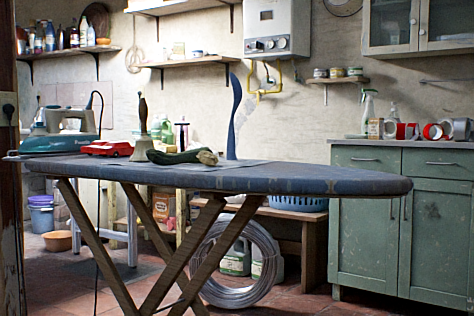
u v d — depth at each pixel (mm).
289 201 2895
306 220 2750
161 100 3941
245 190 946
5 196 1730
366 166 2519
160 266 3339
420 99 2766
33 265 3360
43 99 4864
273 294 2810
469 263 2266
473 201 2236
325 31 3070
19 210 1774
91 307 2615
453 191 2283
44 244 3924
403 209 2384
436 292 2363
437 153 2311
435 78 2711
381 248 2515
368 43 2672
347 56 2998
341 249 2646
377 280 2532
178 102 3835
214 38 3582
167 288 1187
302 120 3212
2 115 1696
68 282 3013
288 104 3264
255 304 2659
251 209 1222
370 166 2507
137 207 1498
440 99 2704
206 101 3671
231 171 1028
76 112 1571
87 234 1312
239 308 2568
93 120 1614
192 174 994
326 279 3020
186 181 994
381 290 2524
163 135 3731
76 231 3594
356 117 2995
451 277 2325
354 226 2592
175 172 1020
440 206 2329
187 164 1176
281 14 2970
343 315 2510
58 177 1355
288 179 919
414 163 2377
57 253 3657
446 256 2331
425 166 2348
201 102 3700
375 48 2652
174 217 3454
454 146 2248
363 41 2688
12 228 1757
